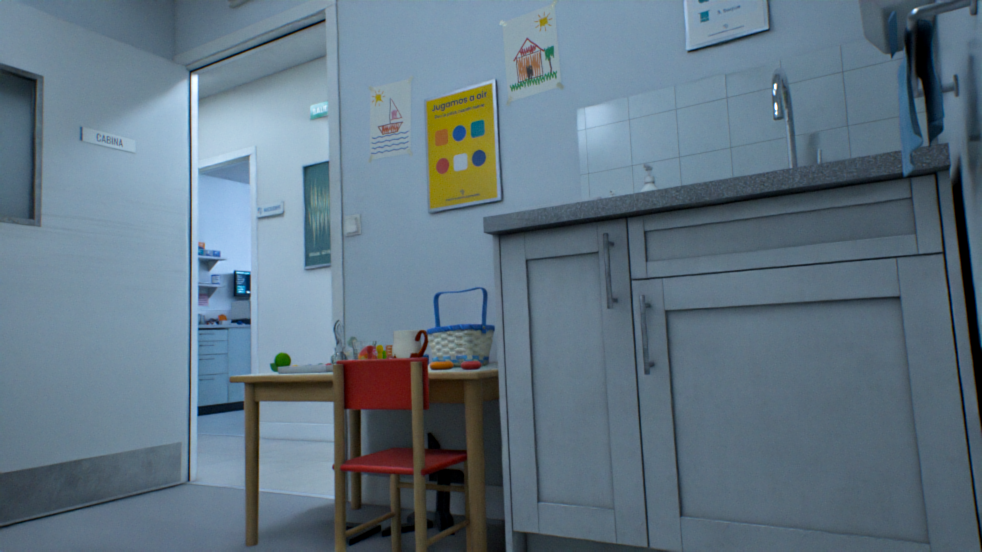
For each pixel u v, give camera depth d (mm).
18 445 2611
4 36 2701
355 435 2543
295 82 4803
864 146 1790
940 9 819
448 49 2550
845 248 1276
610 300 1469
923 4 1373
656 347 1452
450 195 2485
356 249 2731
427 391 1672
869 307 1256
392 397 1716
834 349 1282
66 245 2823
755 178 1330
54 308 2762
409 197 2603
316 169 4619
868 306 1257
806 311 1311
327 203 4543
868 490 1239
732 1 1993
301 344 4601
